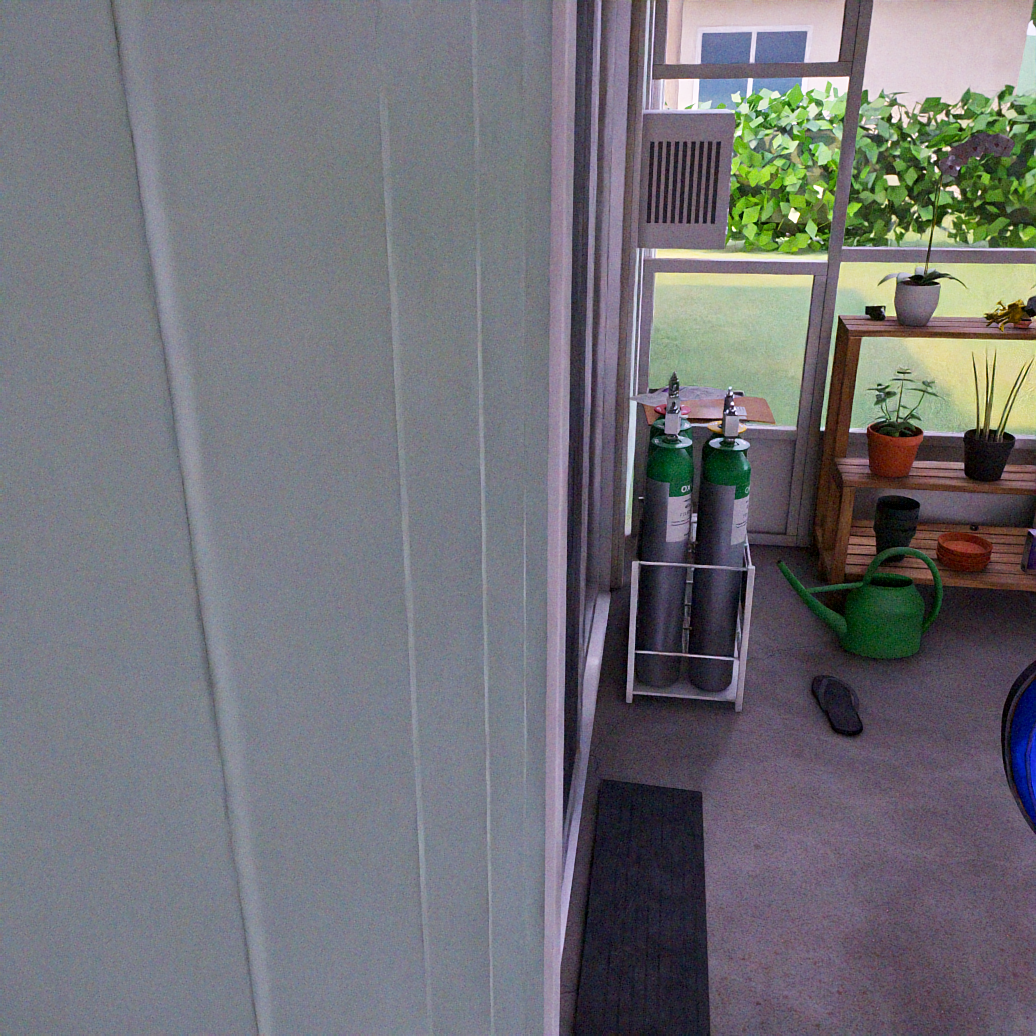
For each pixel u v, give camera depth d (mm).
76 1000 207
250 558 281
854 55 2860
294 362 306
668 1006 1725
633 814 2170
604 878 1993
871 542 3164
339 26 331
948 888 1984
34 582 185
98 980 215
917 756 2370
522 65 709
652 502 2395
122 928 223
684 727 2477
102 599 207
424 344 469
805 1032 1685
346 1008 401
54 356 187
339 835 378
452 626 571
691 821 2157
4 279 172
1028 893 1973
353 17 345
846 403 2976
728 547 2397
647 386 3311
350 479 368
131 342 213
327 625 351
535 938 1140
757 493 3416
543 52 812
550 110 876
